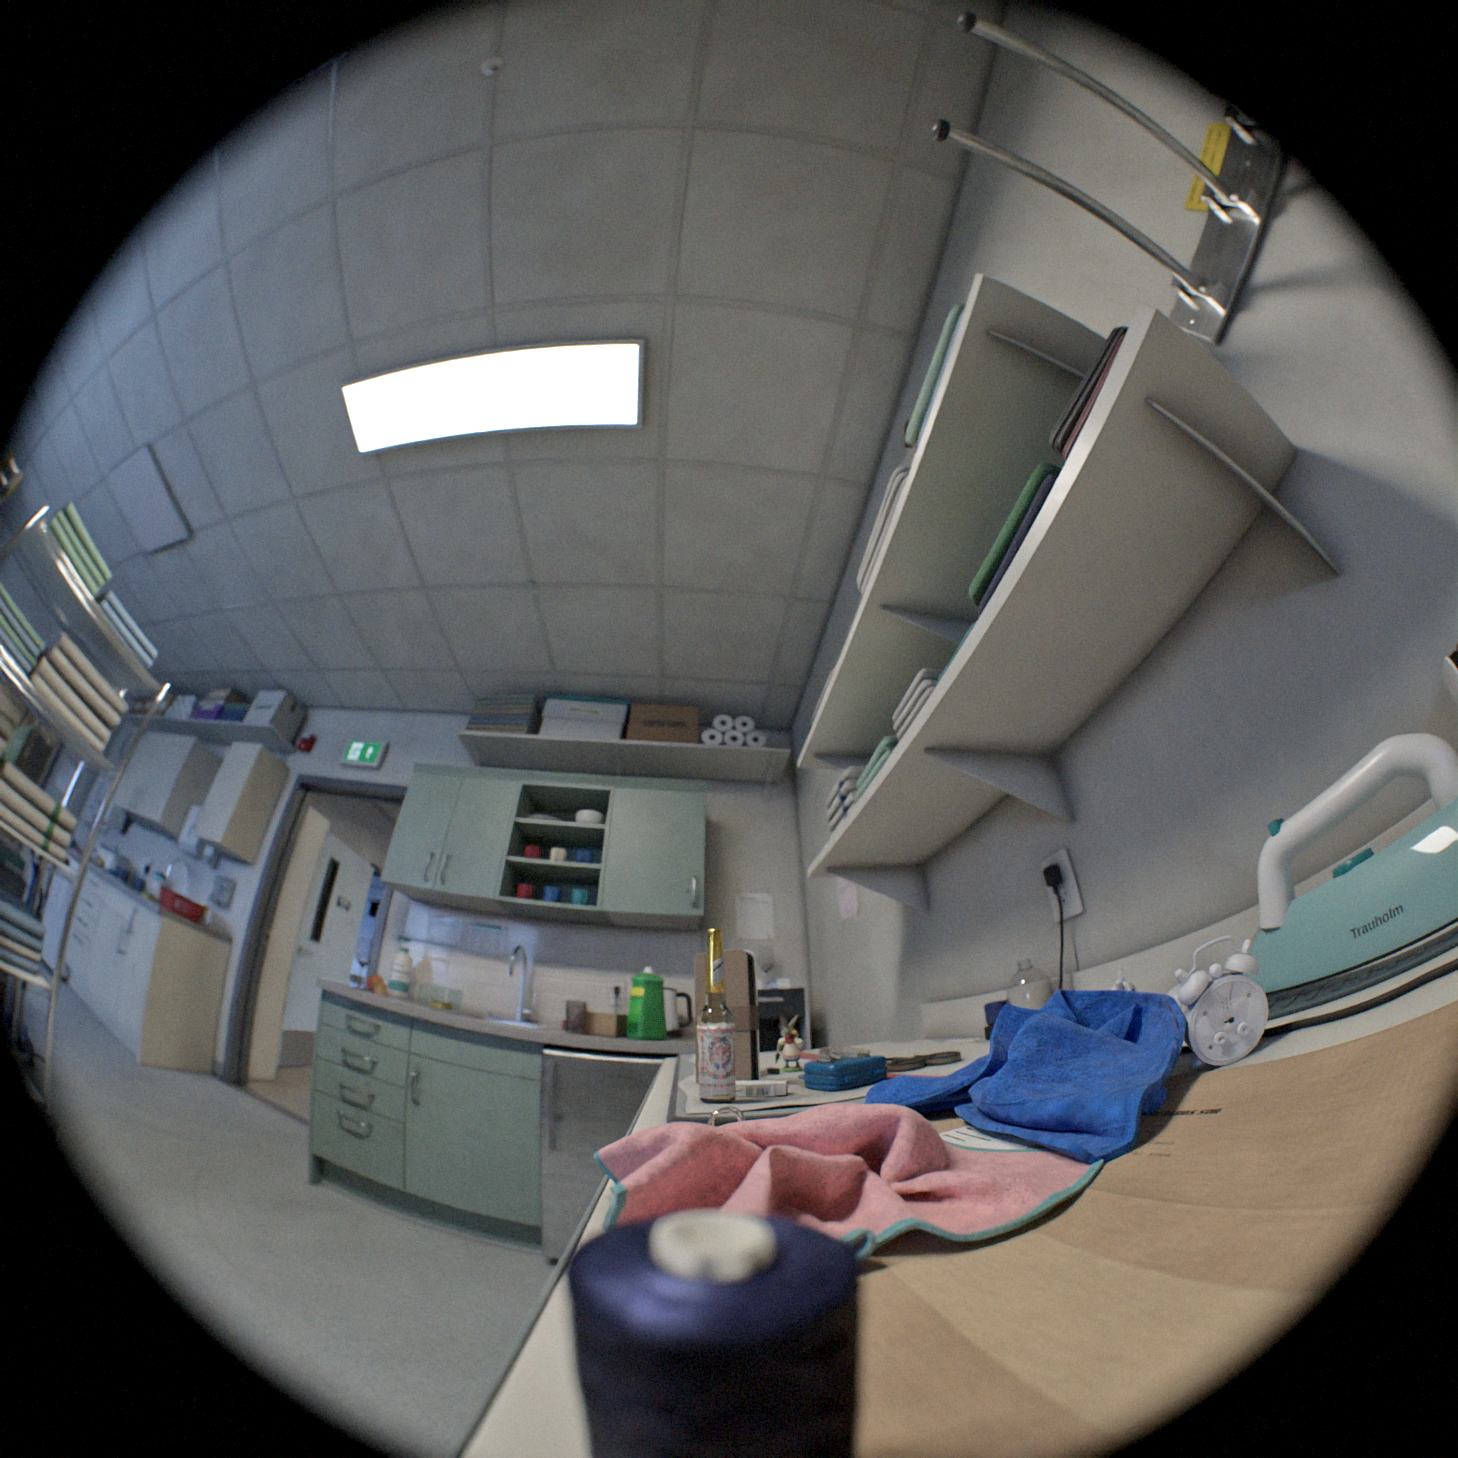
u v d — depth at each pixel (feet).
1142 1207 0.189
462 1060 3.853
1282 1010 0.465
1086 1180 0.288
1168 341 0.574
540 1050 4.140
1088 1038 0.678
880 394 4.150
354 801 11.331
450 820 6.329
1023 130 0.957
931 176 1.942
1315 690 0.771
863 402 4.249
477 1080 3.762
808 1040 5.237
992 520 2.246
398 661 7.282
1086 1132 0.417
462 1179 2.993
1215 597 1.195
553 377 3.746
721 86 1.235
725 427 4.538
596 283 2.991
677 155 1.894
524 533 5.506
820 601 6.781
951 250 2.513
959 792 2.622
